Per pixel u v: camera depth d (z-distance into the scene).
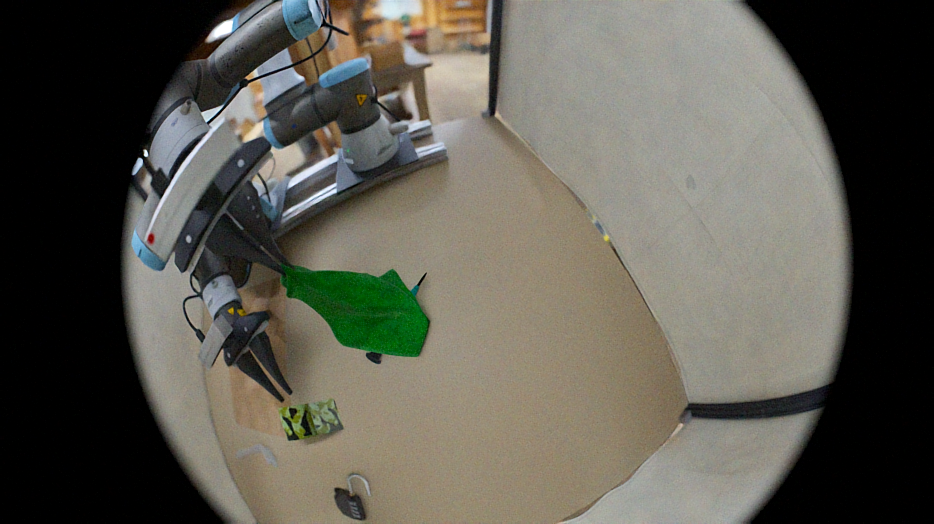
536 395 0.252
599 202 0.352
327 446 0.194
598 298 0.312
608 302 0.309
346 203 0.378
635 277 0.321
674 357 1.073
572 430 0.229
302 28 0.061
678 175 0.186
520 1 0.209
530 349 0.279
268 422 0.183
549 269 0.330
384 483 0.182
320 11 0.066
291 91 0.178
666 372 0.257
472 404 0.246
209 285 0.124
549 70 0.290
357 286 0.207
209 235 0.070
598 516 0.139
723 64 0.055
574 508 0.168
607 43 0.161
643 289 0.310
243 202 0.094
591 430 0.227
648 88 0.162
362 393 0.240
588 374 0.263
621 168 0.273
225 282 0.151
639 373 0.260
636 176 0.254
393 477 0.189
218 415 0.138
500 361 0.272
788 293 0.067
